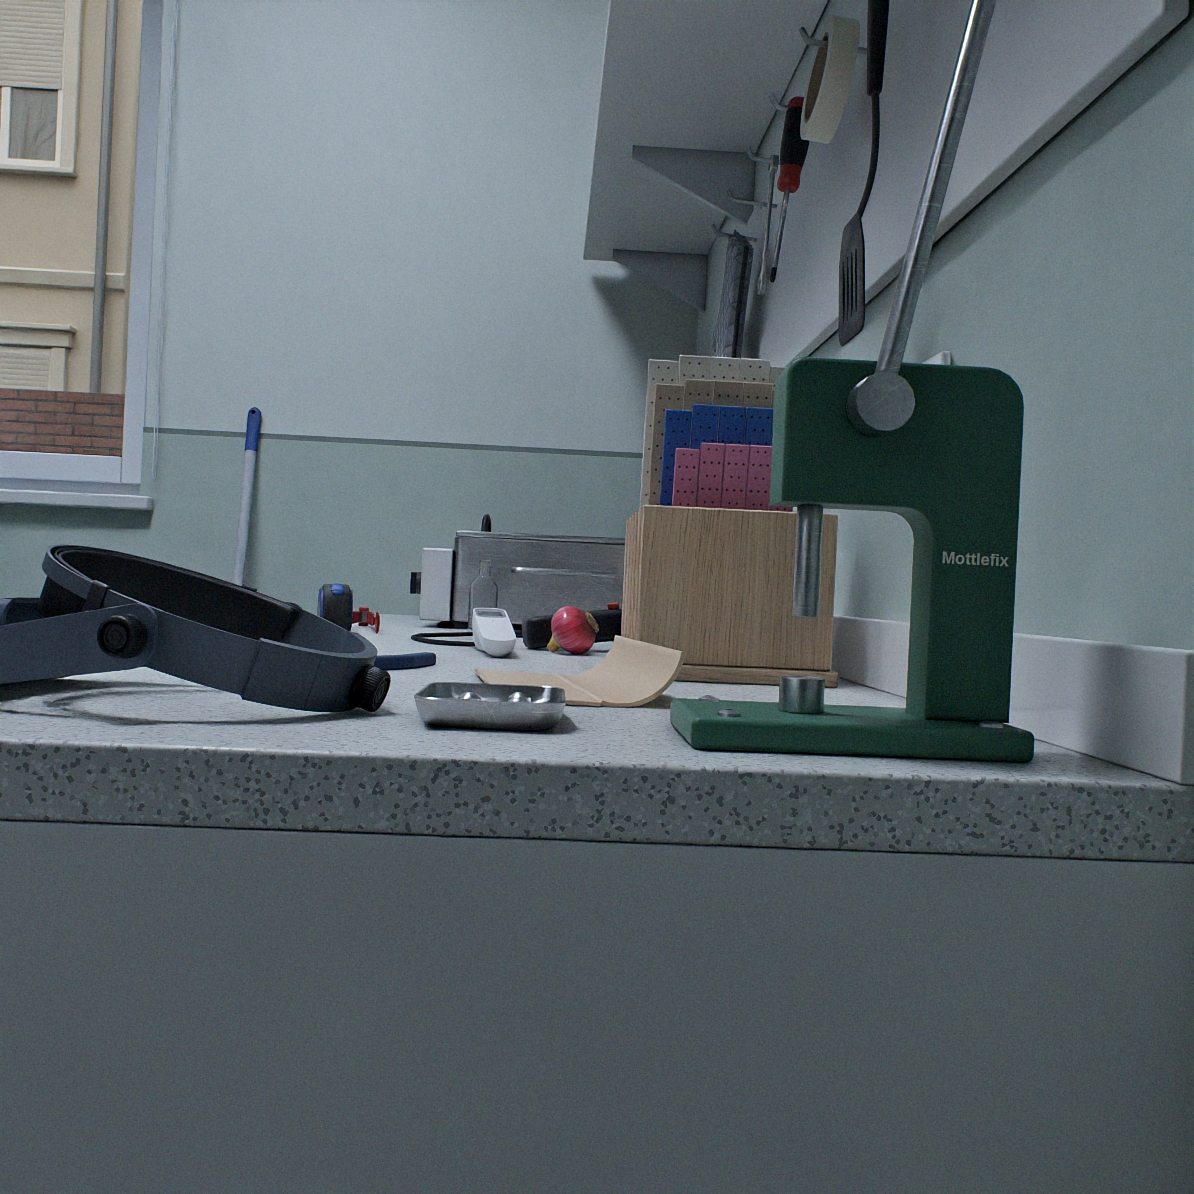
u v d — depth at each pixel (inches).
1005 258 30.81
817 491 22.92
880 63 37.19
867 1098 19.76
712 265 91.74
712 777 19.60
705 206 82.48
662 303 99.21
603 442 99.04
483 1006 19.44
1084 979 19.93
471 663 42.20
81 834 19.11
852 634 41.92
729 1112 19.65
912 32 38.07
